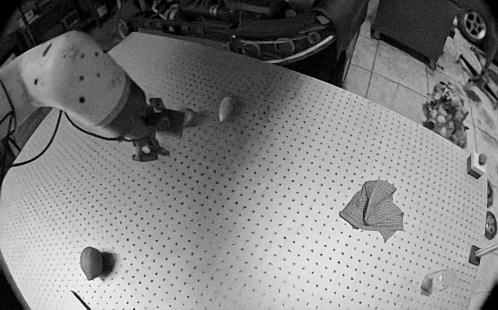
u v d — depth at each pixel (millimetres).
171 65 981
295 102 832
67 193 681
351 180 673
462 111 1346
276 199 656
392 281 508
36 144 810
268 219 628
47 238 589
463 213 573
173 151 751
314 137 754
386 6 1886
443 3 1416
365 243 584
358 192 640
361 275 529
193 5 1391
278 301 514
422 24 1749
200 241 603
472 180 629
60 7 2404
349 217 602
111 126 336
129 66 1011
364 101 828
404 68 2052
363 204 618
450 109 1341
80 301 481
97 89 271
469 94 1883
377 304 481
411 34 1920
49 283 504
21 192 681
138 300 513
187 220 634
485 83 1793
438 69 2077
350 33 1167
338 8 1044
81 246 587
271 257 575
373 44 2255
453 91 1376
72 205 657
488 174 1383
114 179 706
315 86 871
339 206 634
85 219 633
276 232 609
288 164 710
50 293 485
